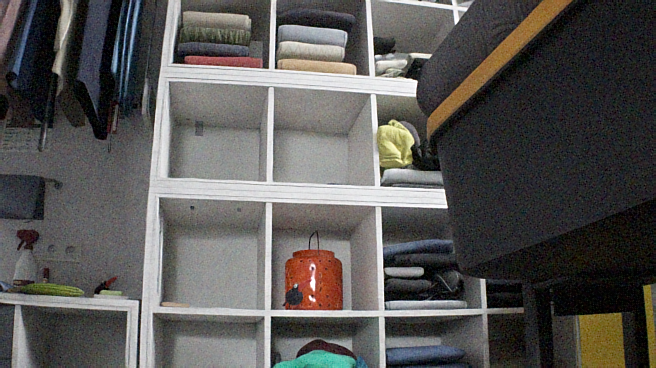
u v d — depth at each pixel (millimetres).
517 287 1909
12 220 1996
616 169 220
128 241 2049
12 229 1986
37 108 1944
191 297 2012
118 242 2042
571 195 250
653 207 207
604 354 777
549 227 268
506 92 303
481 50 348
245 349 1988
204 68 1876
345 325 2069
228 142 2204
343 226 2104
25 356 1592
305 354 1706
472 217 344
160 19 2334
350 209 1868
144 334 1597
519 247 296
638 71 204
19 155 2071
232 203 1792
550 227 268
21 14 1801
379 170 1991
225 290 2039
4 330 1536
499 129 312
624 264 347
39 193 2023
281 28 1992
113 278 1876
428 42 2357
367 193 1833
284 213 1915
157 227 1719
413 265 1816
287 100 1996
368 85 1949
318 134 2273
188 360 1945
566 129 253
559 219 260
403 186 1876
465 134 351
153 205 1712
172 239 2061
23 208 1904
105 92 2003
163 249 1928
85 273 1989
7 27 1705
